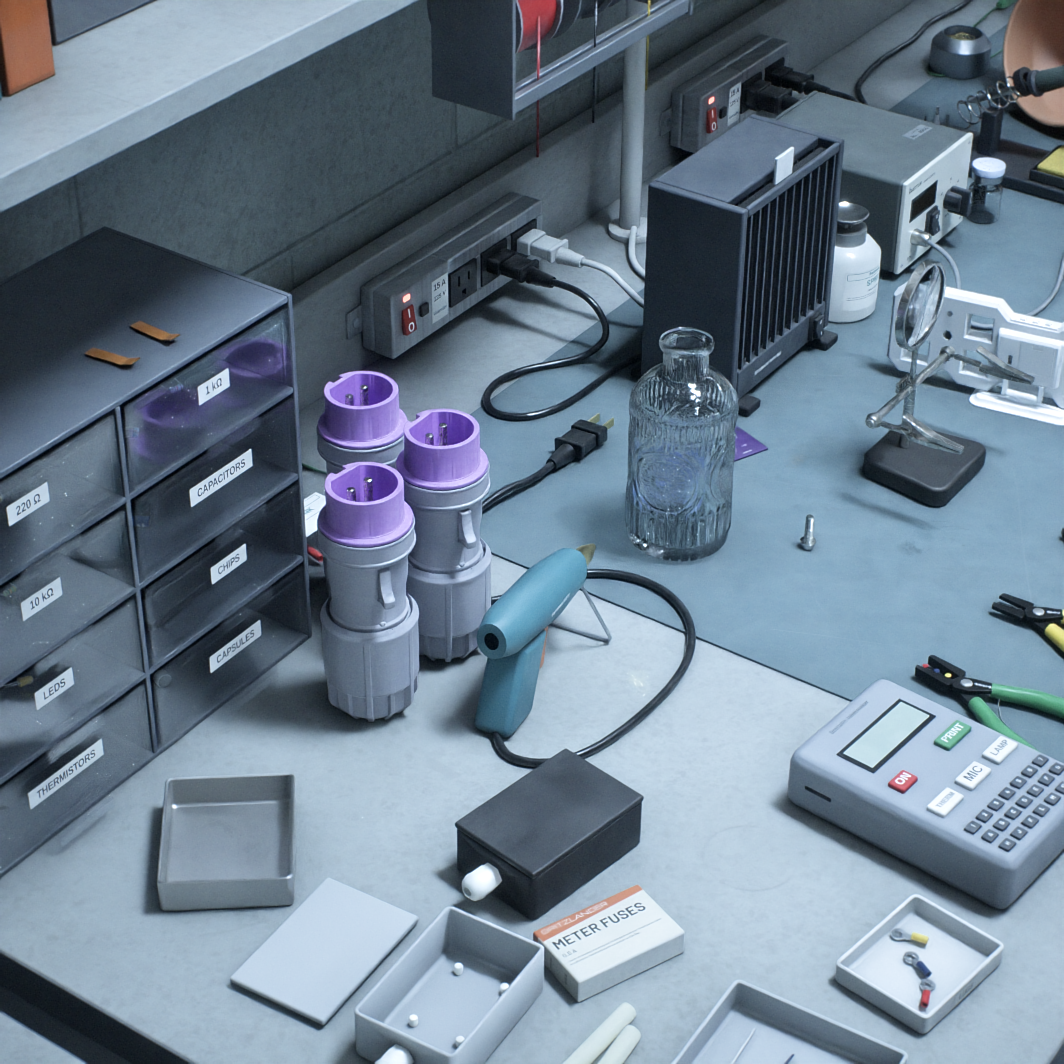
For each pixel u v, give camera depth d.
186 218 1.575
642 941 1.247
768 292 1.705
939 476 1.622
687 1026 1.218
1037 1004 1.232
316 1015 1.214
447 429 1.420
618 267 1.913
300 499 1.431
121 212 1.518
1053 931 1.277
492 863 1.284
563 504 1.619
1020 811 1.297
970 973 1.248
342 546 1.341
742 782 1.379
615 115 1.963
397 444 1.436
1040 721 1.425
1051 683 1.456
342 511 1.334
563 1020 1.221
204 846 1.327
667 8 1.532
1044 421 1.712
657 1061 1.198
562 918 1.284
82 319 1.325
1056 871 1.317
